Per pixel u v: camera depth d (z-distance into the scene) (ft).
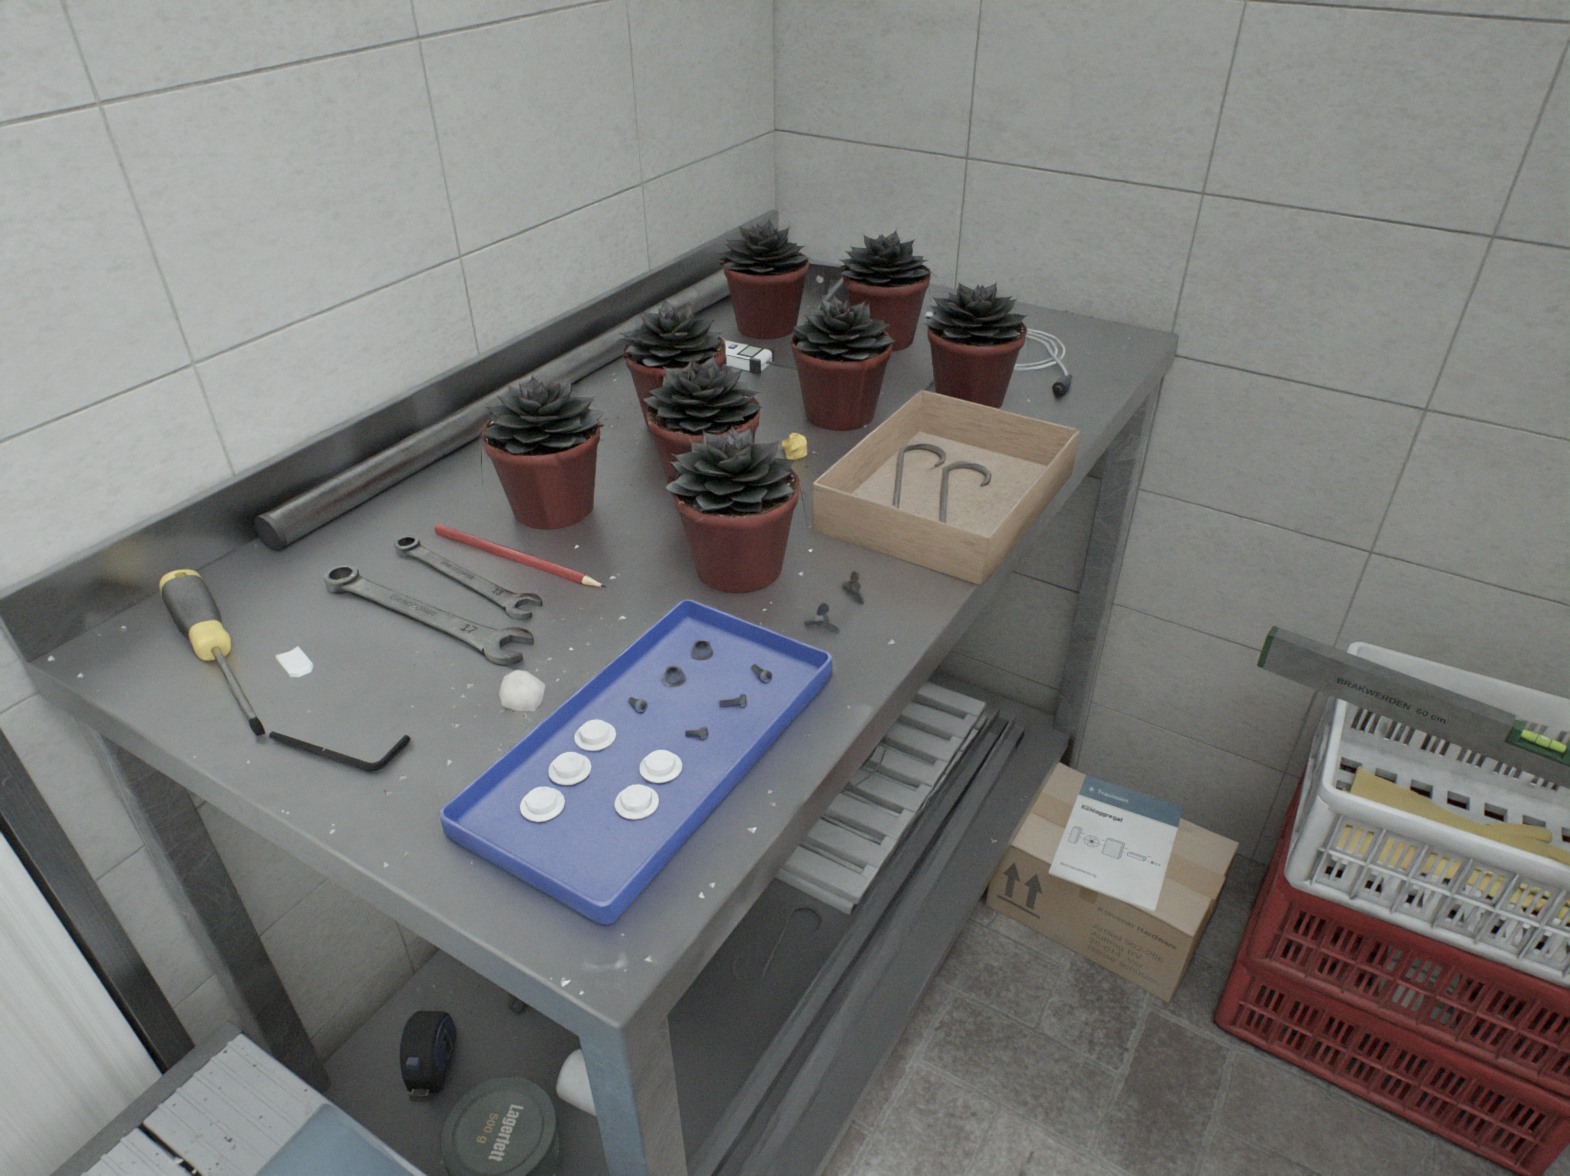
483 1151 3.634
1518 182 3.601
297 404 3.249
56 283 2.577
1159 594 5.159
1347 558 4.578
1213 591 4.997
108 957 3.028
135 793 2.969
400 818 2.310
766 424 3.755
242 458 3.148
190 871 3.209
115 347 2.740
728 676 2.663
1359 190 3.858
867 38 4.521
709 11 4.305
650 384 3.534
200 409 2.990
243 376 3.069
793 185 5.070
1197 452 4.691
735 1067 4.123
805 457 3.565
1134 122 4.139
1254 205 4.066
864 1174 4.410
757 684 2.639
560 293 4.079
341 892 4.080
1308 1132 4.539
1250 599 4.918
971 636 5.934
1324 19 3.655
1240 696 5.213
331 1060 4.154
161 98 2.650
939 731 5.449
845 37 4.569
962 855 4.943
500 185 3.659
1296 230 4.034
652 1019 2.017
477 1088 3.806
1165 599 5.156
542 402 3.059
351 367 3.373
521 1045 4.200
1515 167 3.585
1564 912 4.023
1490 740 3.947
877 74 4.578
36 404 2.623
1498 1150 4.385
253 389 3.109
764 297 4.203
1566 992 3.822
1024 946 5.281
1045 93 4.258
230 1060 3.089
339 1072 4.115
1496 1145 4.377
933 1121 4.585
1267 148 3.945
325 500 3.198
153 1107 2.974
